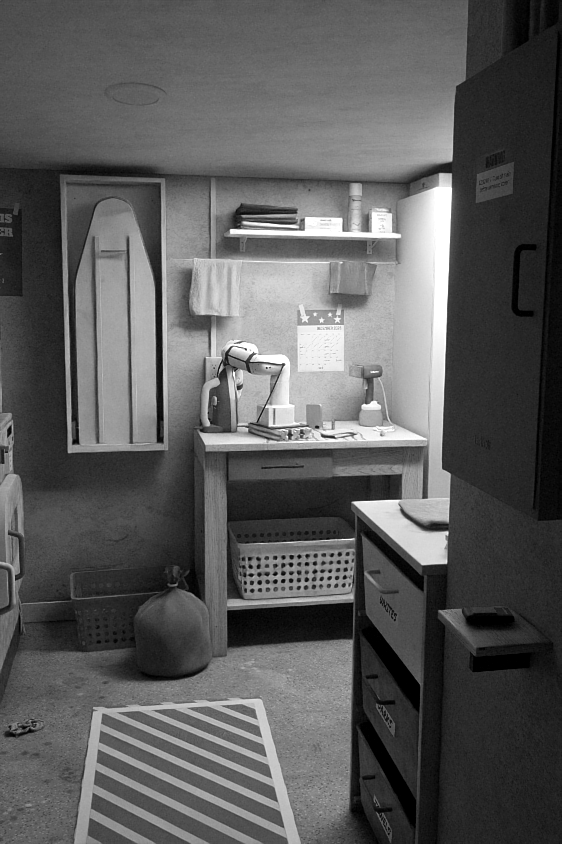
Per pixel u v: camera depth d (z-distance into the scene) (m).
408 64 2.355
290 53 2.267
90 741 2.727
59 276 3.549
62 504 3.688
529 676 1.388
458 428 1.418
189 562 3.836
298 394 3.823
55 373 3.603
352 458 3.378
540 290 1.131
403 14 2.032
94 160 3.344
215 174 3.591
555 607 1.299
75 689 3.098
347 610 3.906
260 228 3.505
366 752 2.228
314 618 3.805
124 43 2.189
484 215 1.301
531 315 1.153
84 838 2.240
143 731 2.793
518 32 1.300
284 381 3.375
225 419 3.503
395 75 2.440
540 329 1.133
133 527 3.763
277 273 3.726
